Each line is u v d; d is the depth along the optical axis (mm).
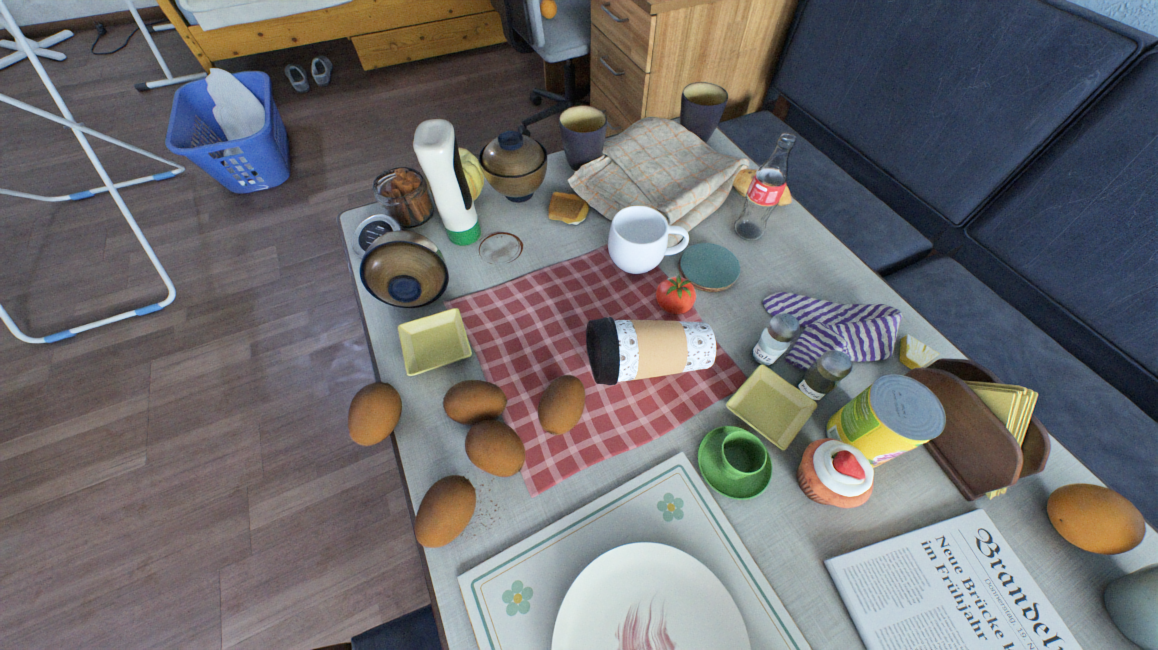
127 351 1435
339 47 2562
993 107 986
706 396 570
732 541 473
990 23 945
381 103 2251
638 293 661
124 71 2379
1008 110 966
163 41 2567
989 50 961
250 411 1329
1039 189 961
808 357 593
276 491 1204
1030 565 469
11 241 1690
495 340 611
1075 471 525
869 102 1224
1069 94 878
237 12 1954
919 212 1306
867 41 1177
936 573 457
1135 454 853
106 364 1408
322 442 1281
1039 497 508
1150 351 893
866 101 1231
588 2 1854
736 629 416
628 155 796
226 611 1052
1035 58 903
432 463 518
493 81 2385
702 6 1291
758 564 465
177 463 1241
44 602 1056
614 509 489
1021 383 940
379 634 654
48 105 2192
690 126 816
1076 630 438
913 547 470
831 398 572
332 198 1853
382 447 1276
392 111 2213
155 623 1037
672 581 444
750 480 511
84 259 1647
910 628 428
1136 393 1013
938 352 613
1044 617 437
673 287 611
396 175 709
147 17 2698
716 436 539
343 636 1029
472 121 2177
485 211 754
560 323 629
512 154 685
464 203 637
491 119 2189
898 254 1149
